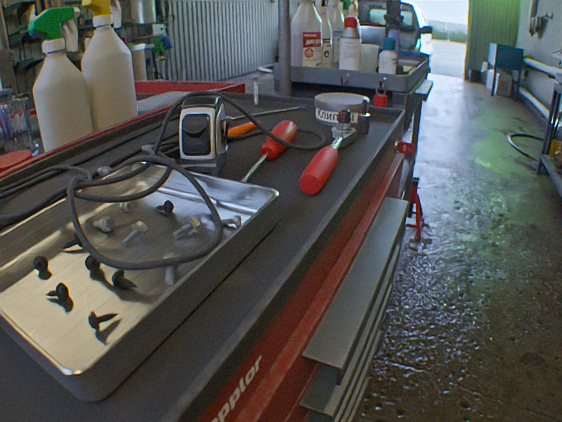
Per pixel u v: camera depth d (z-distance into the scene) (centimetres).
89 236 28.4
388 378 106.3
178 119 62.8
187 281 20.1
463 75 739.7
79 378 13.9
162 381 16.9
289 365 24.9
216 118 36.5
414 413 93.3
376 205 46.1
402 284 147.8
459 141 321.7
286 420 27.9
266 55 740.8
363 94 88.0
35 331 18.6
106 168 39.1
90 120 55.8
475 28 673.4
